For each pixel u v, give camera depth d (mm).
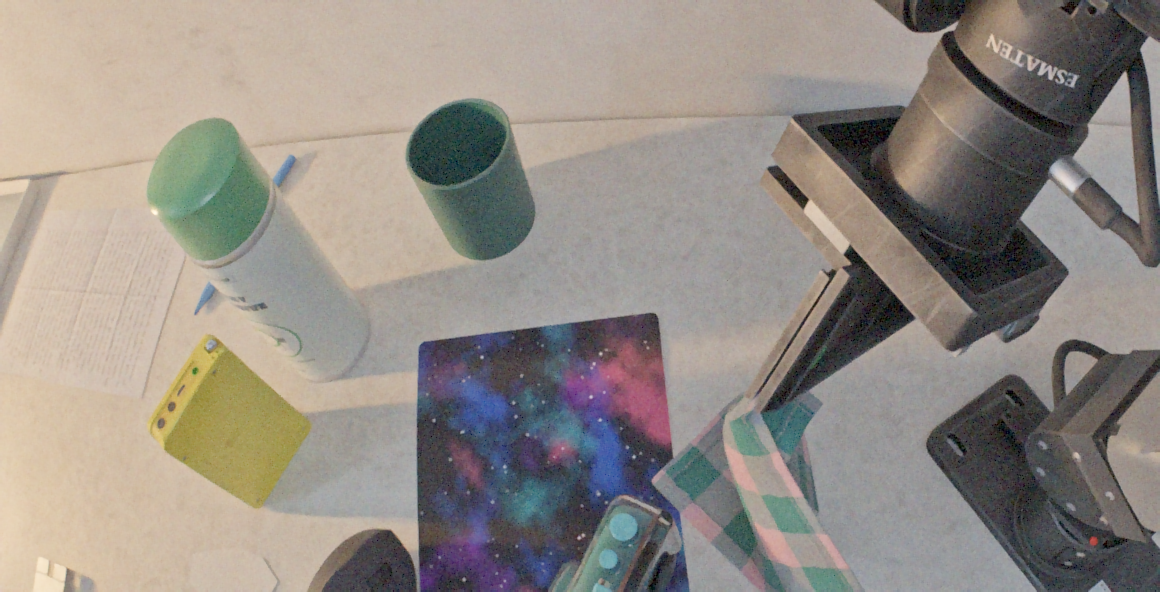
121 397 496
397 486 484
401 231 569
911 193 292
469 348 528
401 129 617
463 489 485
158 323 525
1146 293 564
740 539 478
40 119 529
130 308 530
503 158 497
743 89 606
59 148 568
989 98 260
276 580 447
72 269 544
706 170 598
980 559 478
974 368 534
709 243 570
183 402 376
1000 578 473
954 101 268
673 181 593
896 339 542
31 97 502
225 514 465
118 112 546
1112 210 264
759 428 356
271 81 550
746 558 472
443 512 477
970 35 264
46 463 464
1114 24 238
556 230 572
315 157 599
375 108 593
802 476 433
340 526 469
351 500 477
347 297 498
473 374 519
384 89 575
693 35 556
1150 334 549
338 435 496
